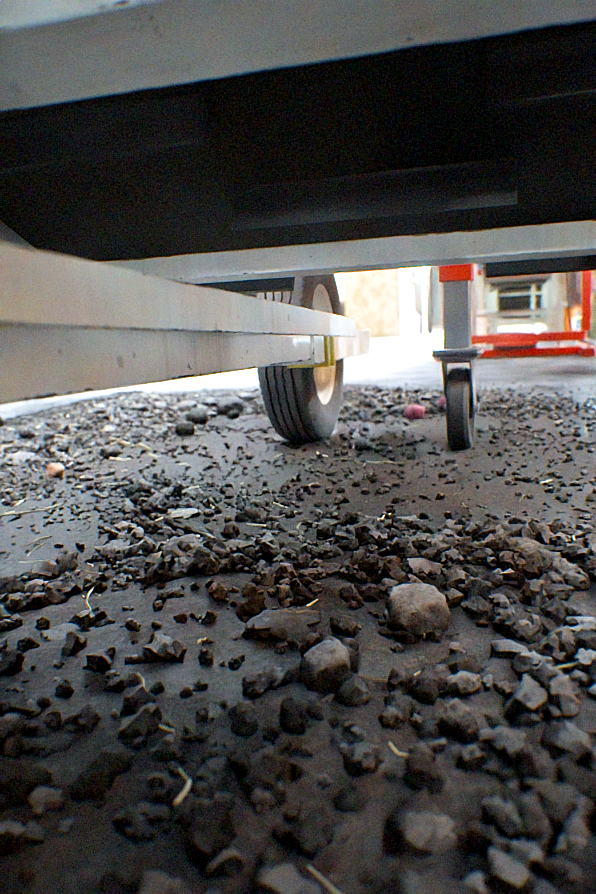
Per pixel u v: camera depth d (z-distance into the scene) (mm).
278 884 343
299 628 668
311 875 387
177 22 364
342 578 802
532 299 11014
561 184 714
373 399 2633
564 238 613
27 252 305
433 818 400
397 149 674
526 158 677
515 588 761
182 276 712
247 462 1631
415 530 972
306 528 1066
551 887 348
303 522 1106
